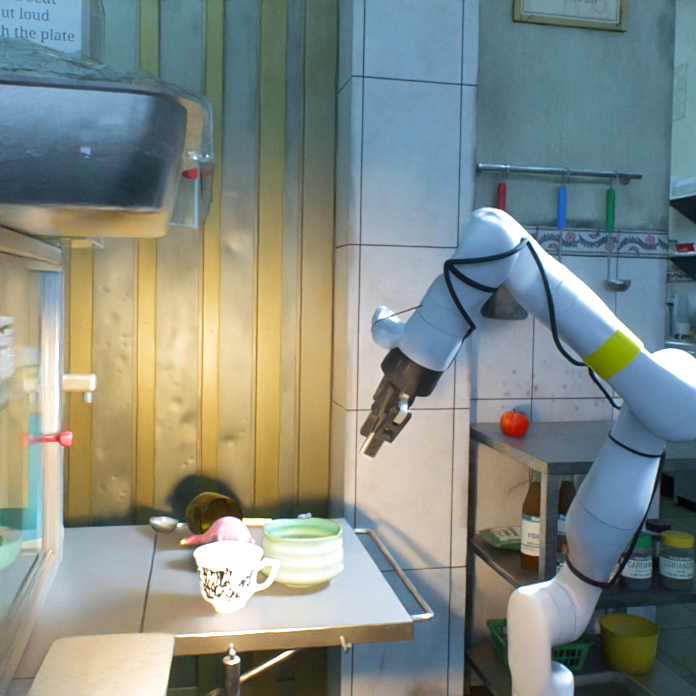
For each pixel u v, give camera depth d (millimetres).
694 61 4875
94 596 1080
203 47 1999
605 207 2221
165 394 2016
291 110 2056
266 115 2027
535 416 2201
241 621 1007
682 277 4964
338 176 2029
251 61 2029
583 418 2231
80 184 596
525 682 1180
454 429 1972
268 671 2083
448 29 1929
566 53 2179
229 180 2029
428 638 1978
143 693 804
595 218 2216
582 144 2199
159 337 2007
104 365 1982
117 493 2000
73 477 1961
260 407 2052
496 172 2149
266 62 2022
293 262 2072
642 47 2226
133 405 1996
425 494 1962
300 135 2059
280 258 2048
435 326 974
